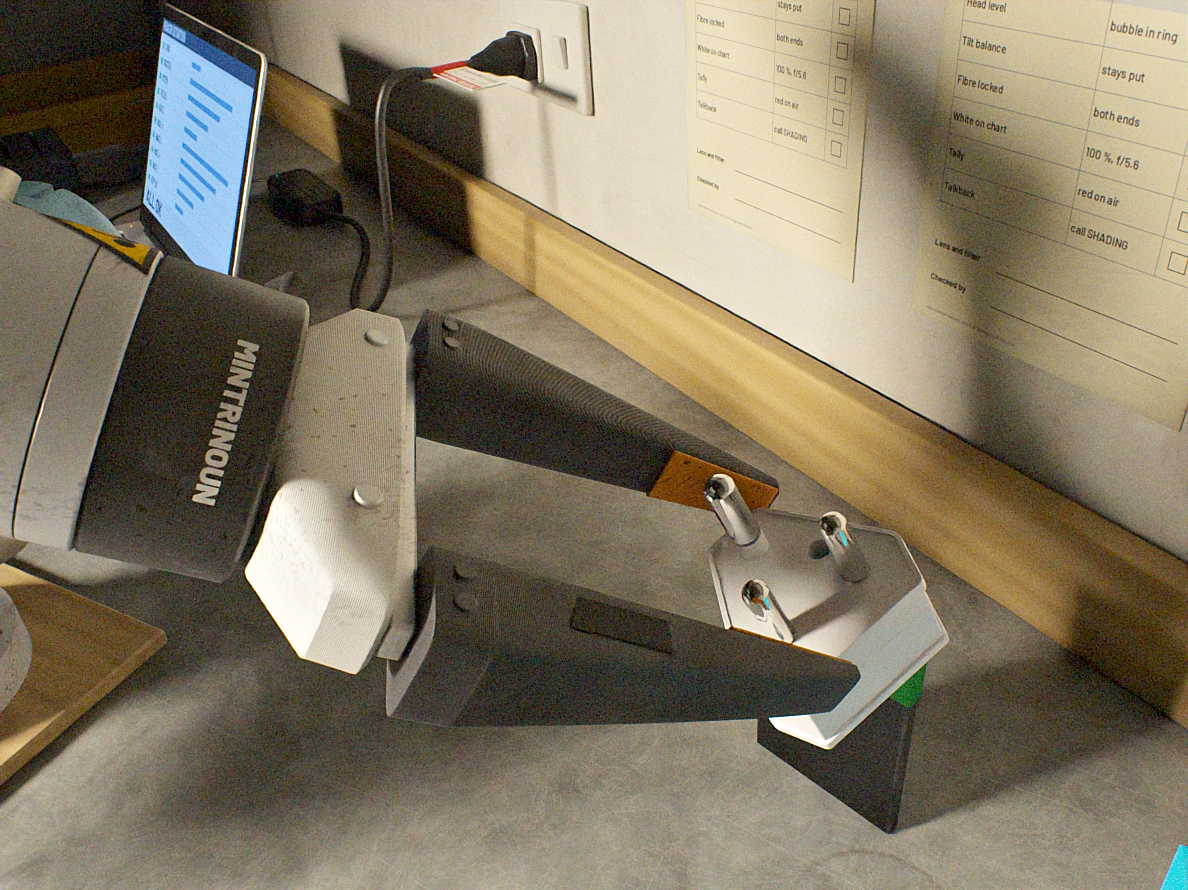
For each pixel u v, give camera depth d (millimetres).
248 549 202
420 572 202
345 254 968
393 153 1029
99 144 1536
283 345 198
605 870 417
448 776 461
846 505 605
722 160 624
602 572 570
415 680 187
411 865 425
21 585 576
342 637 188
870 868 410
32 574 600
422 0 902
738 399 663
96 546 196
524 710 201
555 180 812
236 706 504
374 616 186
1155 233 408
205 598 572
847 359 594
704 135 631
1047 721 465
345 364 228
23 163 1078
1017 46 431
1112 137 409
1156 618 447
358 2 1027
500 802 448
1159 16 377
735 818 434
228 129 812
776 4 540
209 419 187
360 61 1079
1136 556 449
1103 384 453
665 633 213
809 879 408
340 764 471
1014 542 503
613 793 448
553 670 195
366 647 190
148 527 192
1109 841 413
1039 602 502
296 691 510
